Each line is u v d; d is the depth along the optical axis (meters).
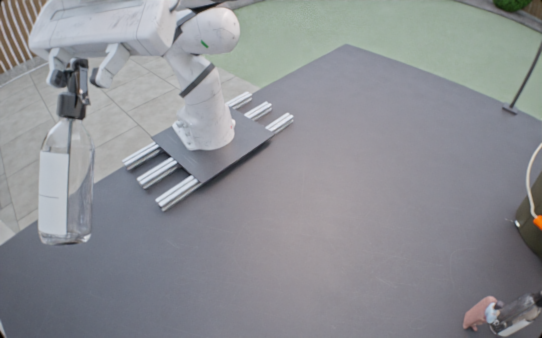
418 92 1.104
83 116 0.283
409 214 0.693
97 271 0.601
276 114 1.012
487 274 0.569
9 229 1.507
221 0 0.393
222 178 0.796
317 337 0.504
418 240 0.640
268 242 0.649
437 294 0.548
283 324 0.523
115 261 0.619
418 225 0.669
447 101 1.057
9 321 0.499
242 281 0.586
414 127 0.942
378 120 0.972
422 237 0.645
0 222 1.428
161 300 0.558
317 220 0.689
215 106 0.754
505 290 0.538
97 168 2.068
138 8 0.271
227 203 0.732
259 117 0.990
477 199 0.717
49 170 0.258
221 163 0.788
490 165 0.806
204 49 0.612
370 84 1.150
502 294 0.533
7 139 2.388
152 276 0.595
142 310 0.542
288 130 0.944
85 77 0.268
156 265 0.613
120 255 0.630
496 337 0.472
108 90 2.919
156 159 0.858
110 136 2.342
